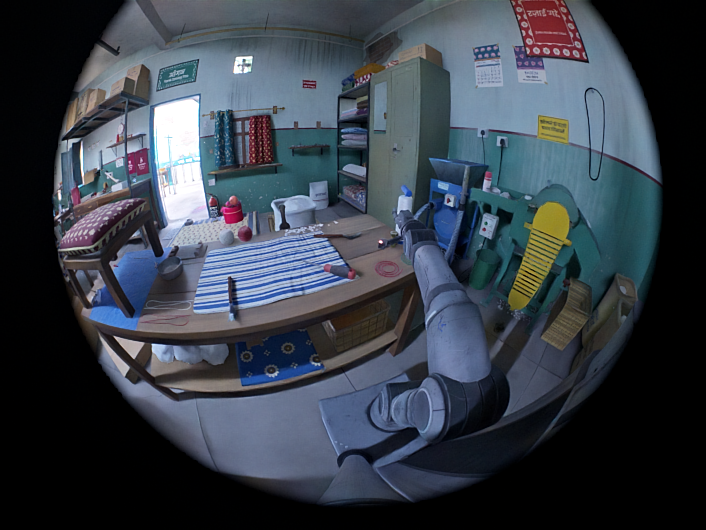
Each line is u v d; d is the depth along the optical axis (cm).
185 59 145.7
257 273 52.0
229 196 252.4
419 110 153.0
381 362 80.5
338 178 335.0
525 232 87.3
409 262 61.0
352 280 53.0
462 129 166.2
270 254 62.8
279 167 282.4
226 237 63.8
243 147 242.3
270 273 52.7
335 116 303.3
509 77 105.9
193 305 33.2
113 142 102.3
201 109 192.6
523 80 94.8
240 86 213.2
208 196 226.2
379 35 238.3
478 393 7.8
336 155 325.1
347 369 76.1
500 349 71.2
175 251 50.6
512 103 112.4
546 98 82.2
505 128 125.3
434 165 160.8
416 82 147.8
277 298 43.0
